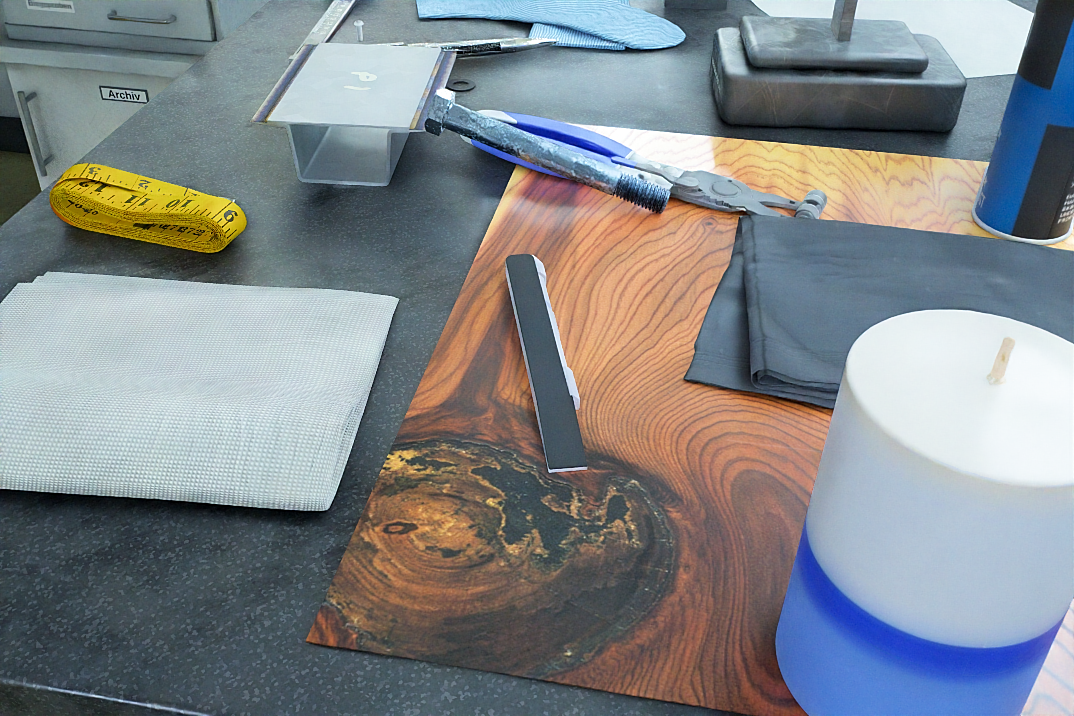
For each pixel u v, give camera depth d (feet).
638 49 2.554
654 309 1.650
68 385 1.377
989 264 1.708
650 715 1.068
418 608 1.168
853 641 0.972
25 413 1.315
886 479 0.869
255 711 1.063
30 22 6.191
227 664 1.108
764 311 1.569
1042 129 1.722
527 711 1.069
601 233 1.836
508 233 1.830
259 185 1.961
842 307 1.613
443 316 1.629
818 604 1.001
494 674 1.104
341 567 1.214
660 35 2.601
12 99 8.223
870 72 2.164
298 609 1.168
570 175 1.870
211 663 1.108
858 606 0.949
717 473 1.352
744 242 1.765
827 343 1.536
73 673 1.095
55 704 1.097
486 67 2.444
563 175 1.879
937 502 0.842
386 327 1.579
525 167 2.033
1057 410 0.866
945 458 0.825
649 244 1.809
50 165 6.791
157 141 2.102
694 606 1.177
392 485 1.324
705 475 1.349
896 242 1.751
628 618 1.162
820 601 0.997
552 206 1.911
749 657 1.123
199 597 1.179
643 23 2.654
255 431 1.311
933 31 2.611
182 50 6.165
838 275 1.686
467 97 2.304
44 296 1.609
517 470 1.350
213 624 1.149
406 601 1.176
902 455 0.846
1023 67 1.724
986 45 2.581
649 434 1.411
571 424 1.394
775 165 2.059
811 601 1.013
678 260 1.769
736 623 1.159
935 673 0.940
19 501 1.293
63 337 1.525
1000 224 1.841
